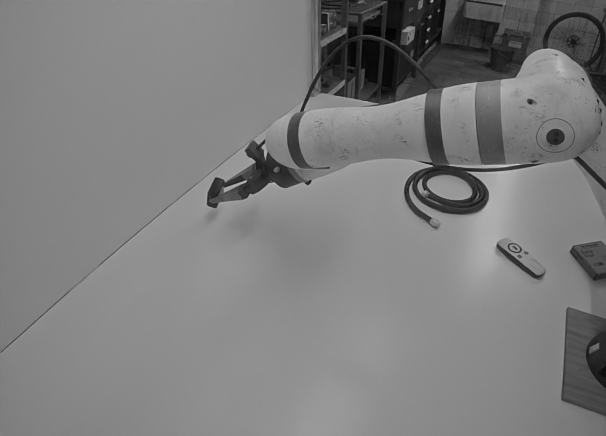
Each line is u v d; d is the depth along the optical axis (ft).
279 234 3.446
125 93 2.946
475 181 3.903
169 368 2.470
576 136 1.516
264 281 3.038
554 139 1.564
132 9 2.735
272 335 2.660
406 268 3.093
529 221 3.477
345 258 3.201
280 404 2.277
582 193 3.796
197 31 3.412
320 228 3.491
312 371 2.443
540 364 2.370
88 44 2.520
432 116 1.829
